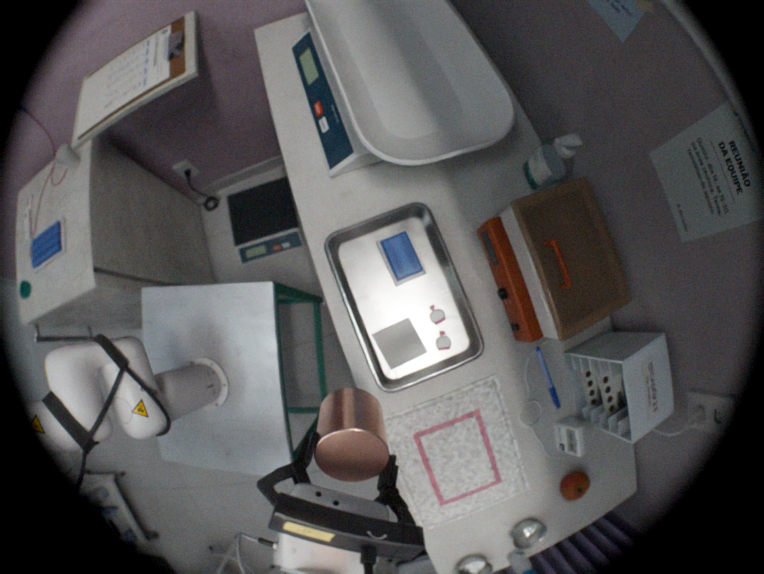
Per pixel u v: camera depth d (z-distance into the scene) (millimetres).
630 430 425
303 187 674
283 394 704
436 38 641
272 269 1529
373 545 199
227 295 729
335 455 319
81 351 349
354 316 596
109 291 736
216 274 1522
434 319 614
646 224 465
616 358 438
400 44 651
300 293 998
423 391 604
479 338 583
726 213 282
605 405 496
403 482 564
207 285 733
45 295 653
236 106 1080
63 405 288
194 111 1001
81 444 281
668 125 345
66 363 318
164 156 1148
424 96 625
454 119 616
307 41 689
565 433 550
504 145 694
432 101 623
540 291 509
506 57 694
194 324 716
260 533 1270
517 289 554
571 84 527
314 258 648
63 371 310
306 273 1526
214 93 966
